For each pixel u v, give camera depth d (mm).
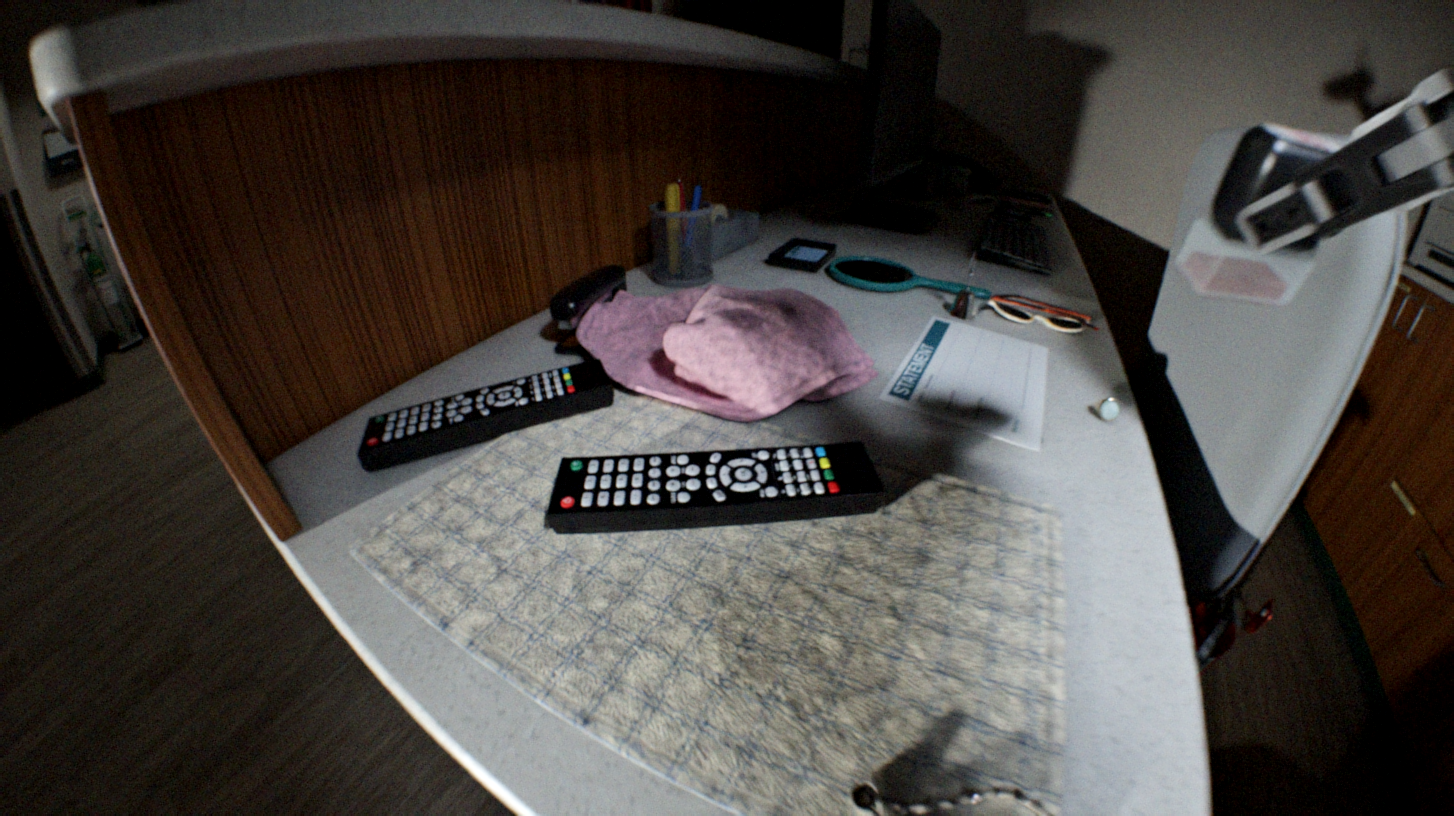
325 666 824
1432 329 698
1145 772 162
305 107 271
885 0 593
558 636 223
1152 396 553
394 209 367
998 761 174
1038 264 748
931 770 173
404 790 658
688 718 193
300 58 207
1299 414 253
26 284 1926
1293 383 257
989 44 1511
